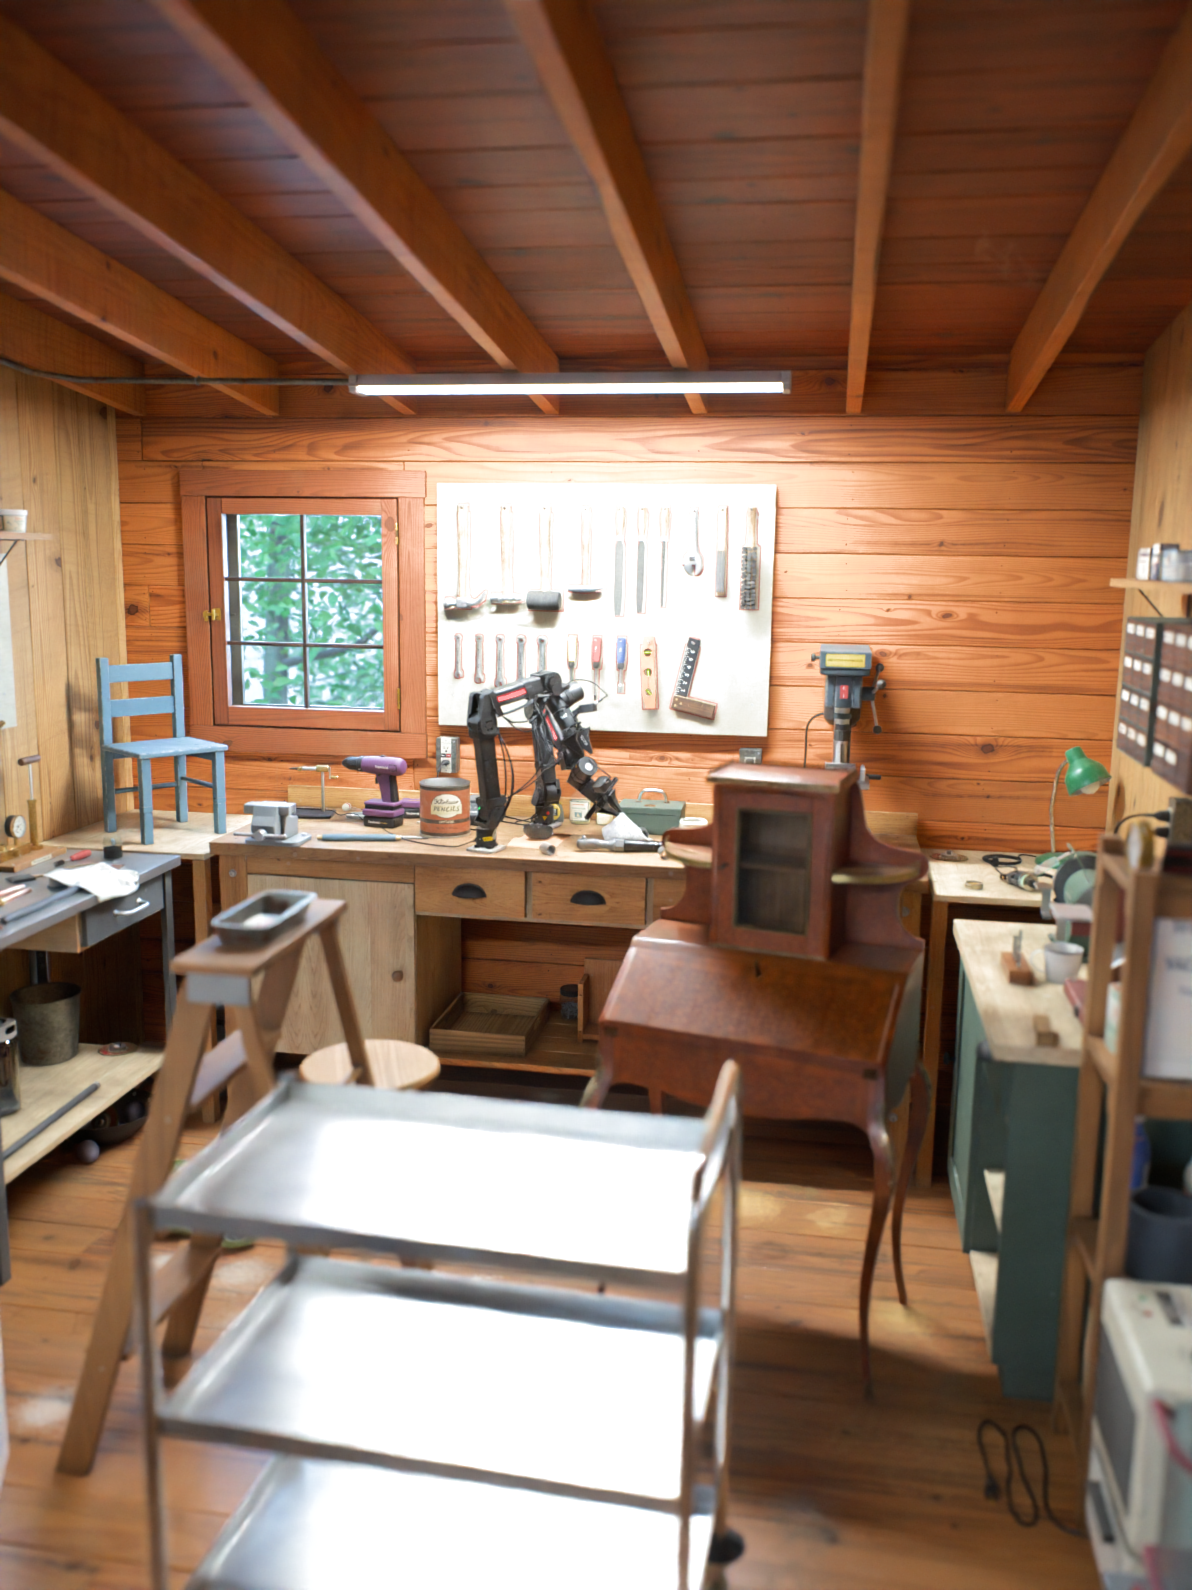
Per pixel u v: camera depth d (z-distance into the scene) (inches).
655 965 120.10
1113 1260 93.22
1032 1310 110.43
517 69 89.36
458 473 169.47
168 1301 106.85
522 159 104.16
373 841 158.85
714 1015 114.56
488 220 117.78
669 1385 79.76
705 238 120.53
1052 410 156.13
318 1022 160.21
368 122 96.21
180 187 106.90
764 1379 114.55
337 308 141.13
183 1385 76.98
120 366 168.39
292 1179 78.00
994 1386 114.03
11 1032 140.73
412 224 106.93
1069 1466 104.12
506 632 170.57
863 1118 108.72
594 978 167.36
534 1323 85.99
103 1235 137.00
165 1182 95.89
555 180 108.16
